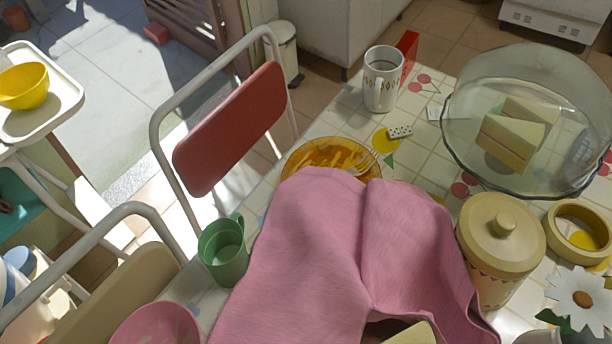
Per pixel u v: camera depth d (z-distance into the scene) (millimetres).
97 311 500
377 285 486
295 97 1986
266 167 1710
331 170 632
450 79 781
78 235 1530
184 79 2187
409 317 456
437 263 524
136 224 1588
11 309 428
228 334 494
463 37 2165
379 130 712
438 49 2119
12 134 821
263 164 1722
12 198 943
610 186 589
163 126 1953
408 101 753
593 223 543
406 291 505
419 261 509
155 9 2458
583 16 1818
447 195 609
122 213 501
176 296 549
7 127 837
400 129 696
